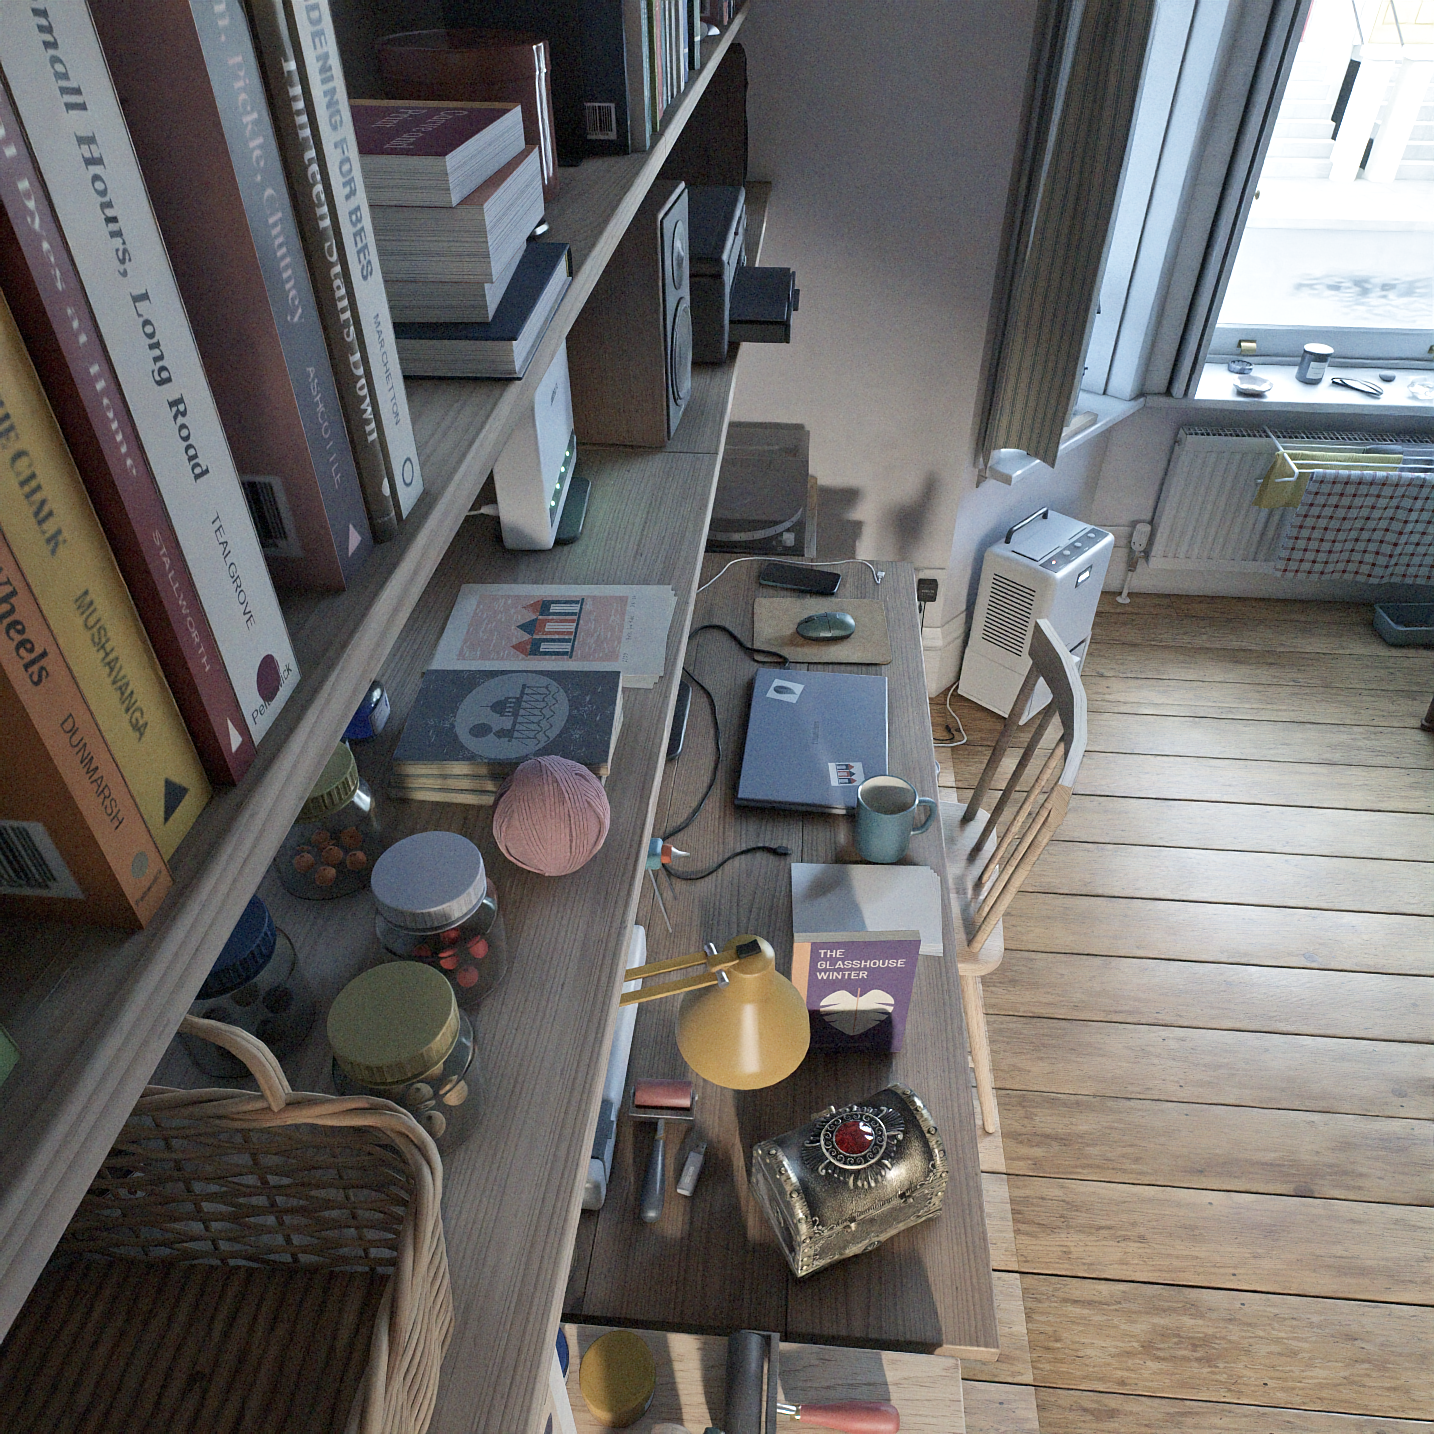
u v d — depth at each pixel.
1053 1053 2.059
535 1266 0.494
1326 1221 1.806
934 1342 0.981
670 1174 1.106
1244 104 2.453
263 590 0.302
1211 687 2.969
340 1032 0.493
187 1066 0.576
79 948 0.246
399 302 0.509
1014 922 2.312
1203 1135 1.927
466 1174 0.529
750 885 1.417
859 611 1.927
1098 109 2.037
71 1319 0.471
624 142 0.899
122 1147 0.442
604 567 0.981
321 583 0.365
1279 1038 2.086
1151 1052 2.061
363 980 0.515
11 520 0.209
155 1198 0.462
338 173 0.335
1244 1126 1.941
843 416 2.462
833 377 2.405
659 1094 1.139
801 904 1.387
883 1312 1.001
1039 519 2.747
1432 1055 2.057
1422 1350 1.650
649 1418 0.903
